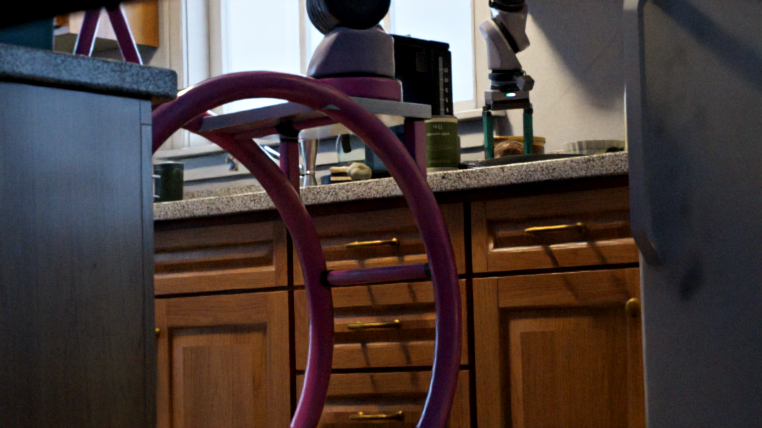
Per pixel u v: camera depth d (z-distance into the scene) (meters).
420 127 3.339
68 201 2.201
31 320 2.146
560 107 4.197
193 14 4.947
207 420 3.984
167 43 4.943
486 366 3.543
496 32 3.712
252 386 3.909
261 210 3.892
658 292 3.122
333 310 3.615
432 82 4.058
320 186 3.788
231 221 3.994
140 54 5.035
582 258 3.422
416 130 3.332
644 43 3.161
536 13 4.249
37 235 2.162
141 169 2.295
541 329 3.472
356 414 3.734
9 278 2.126
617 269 3.376
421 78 4.047
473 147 4.340
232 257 3.961
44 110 2.183
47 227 2.174
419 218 3.337
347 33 3.285
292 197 3.561
